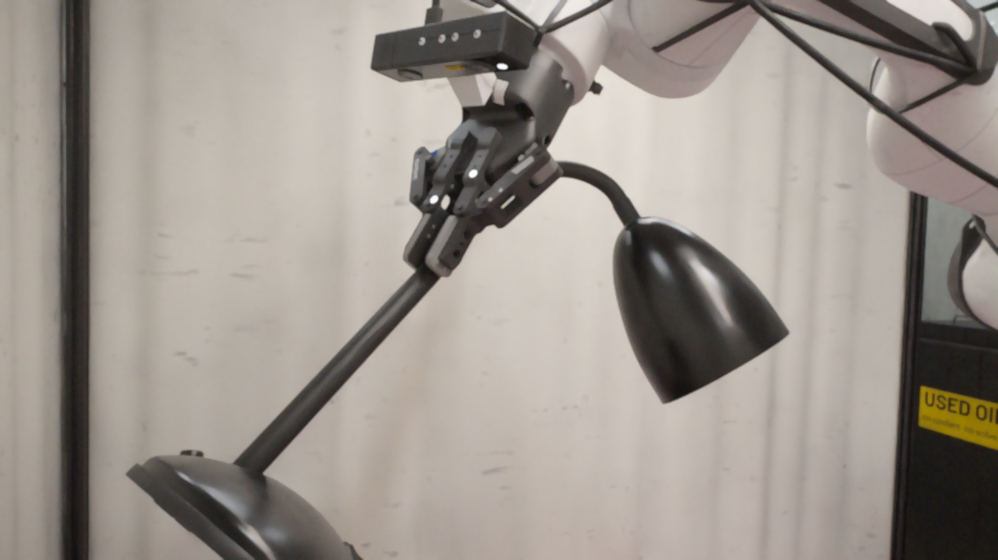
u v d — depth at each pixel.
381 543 0.926
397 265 0.910
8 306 0.655
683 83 0.520
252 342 0.864
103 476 0.823
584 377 0.995
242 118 0.848
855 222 1.114
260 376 0.868
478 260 0.942
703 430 1.050
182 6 0.820
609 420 1.010
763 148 1.057
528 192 0.430
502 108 0.461
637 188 0.999
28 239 0.704
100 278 0.811
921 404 2.576
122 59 0.808
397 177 0.905
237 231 0.854
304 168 0.873
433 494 0.945
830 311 1.109
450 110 0.922
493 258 0.950
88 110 0.788
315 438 0.896
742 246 1.063
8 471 0.660
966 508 2.389
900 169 0.522
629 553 1.021
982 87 0.458
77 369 0.787
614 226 0.995
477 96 0.445
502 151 0.446
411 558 0.945
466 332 0.940
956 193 0.517
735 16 0.448
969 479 2.380
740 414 1.076
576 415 1.000
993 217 0.533
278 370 0.873
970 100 0.460
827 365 1.113
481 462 0.962
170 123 0.822
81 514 0.795
